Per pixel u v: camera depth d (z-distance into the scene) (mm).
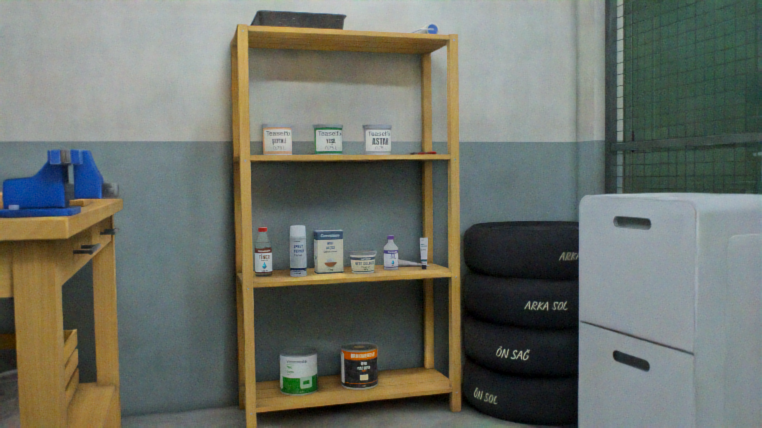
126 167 2762
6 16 2618
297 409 2869
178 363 2852
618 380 2216
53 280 1286
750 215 1962
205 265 2864
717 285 1929
